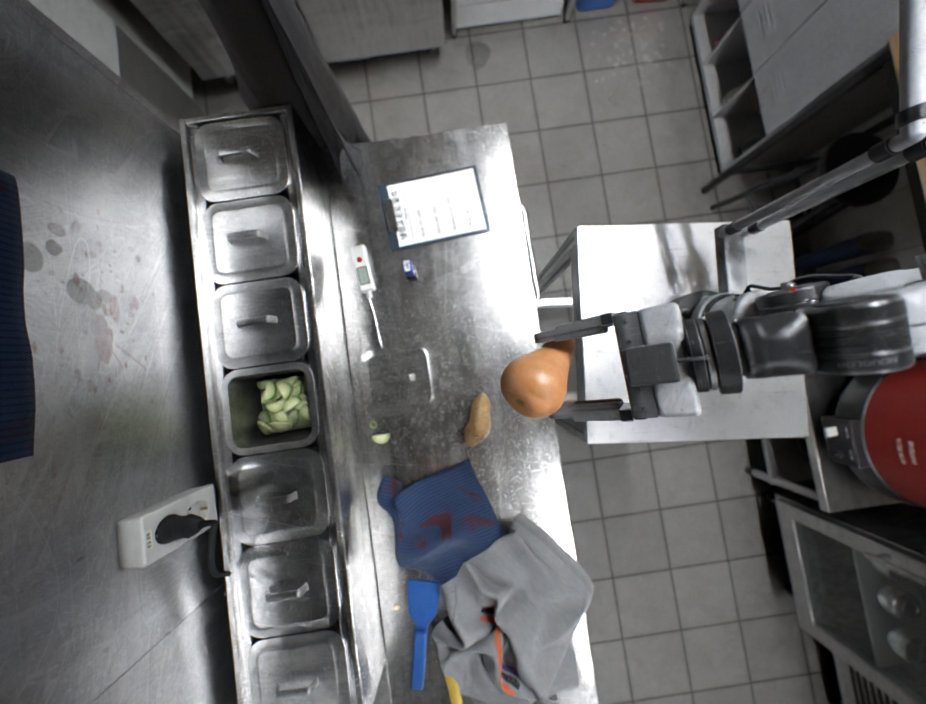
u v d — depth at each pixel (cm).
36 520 33.4
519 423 66.6
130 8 132.2
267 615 52.6
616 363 65.4
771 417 64.8
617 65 161.6
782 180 127.8
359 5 127.7
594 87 160.9
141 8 118.6
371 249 68.7
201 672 48.8
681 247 66.8
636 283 66.3
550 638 59.7
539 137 159.5
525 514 65.6
